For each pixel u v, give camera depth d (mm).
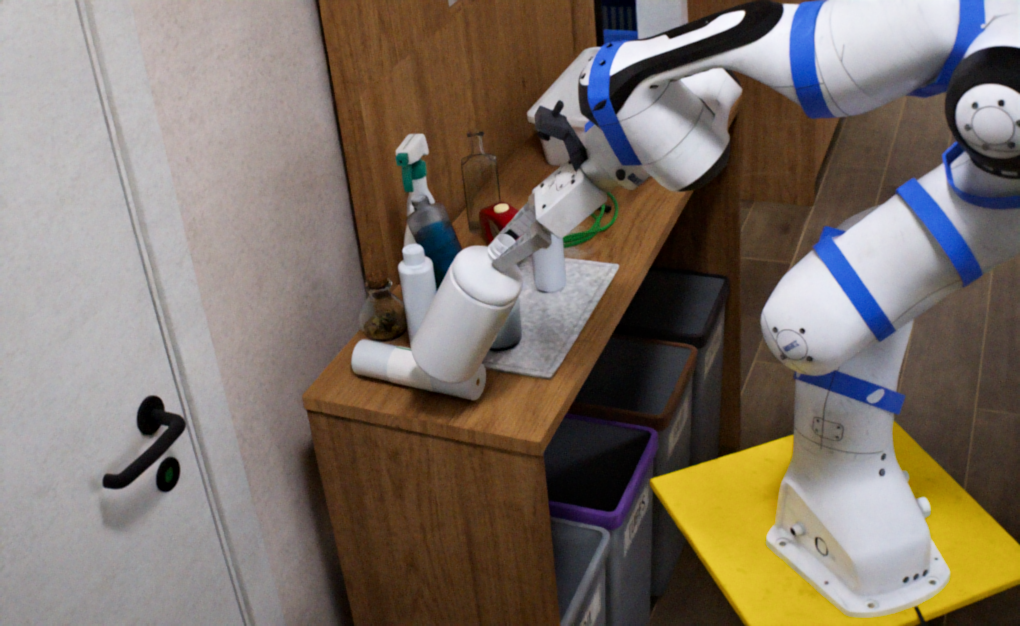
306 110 1840
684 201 2153
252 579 1791
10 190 1307
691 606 2481
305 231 1871
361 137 1882
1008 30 991
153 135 1494
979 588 1296
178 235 1559
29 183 1333
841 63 1087
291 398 1879
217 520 1721
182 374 1607
